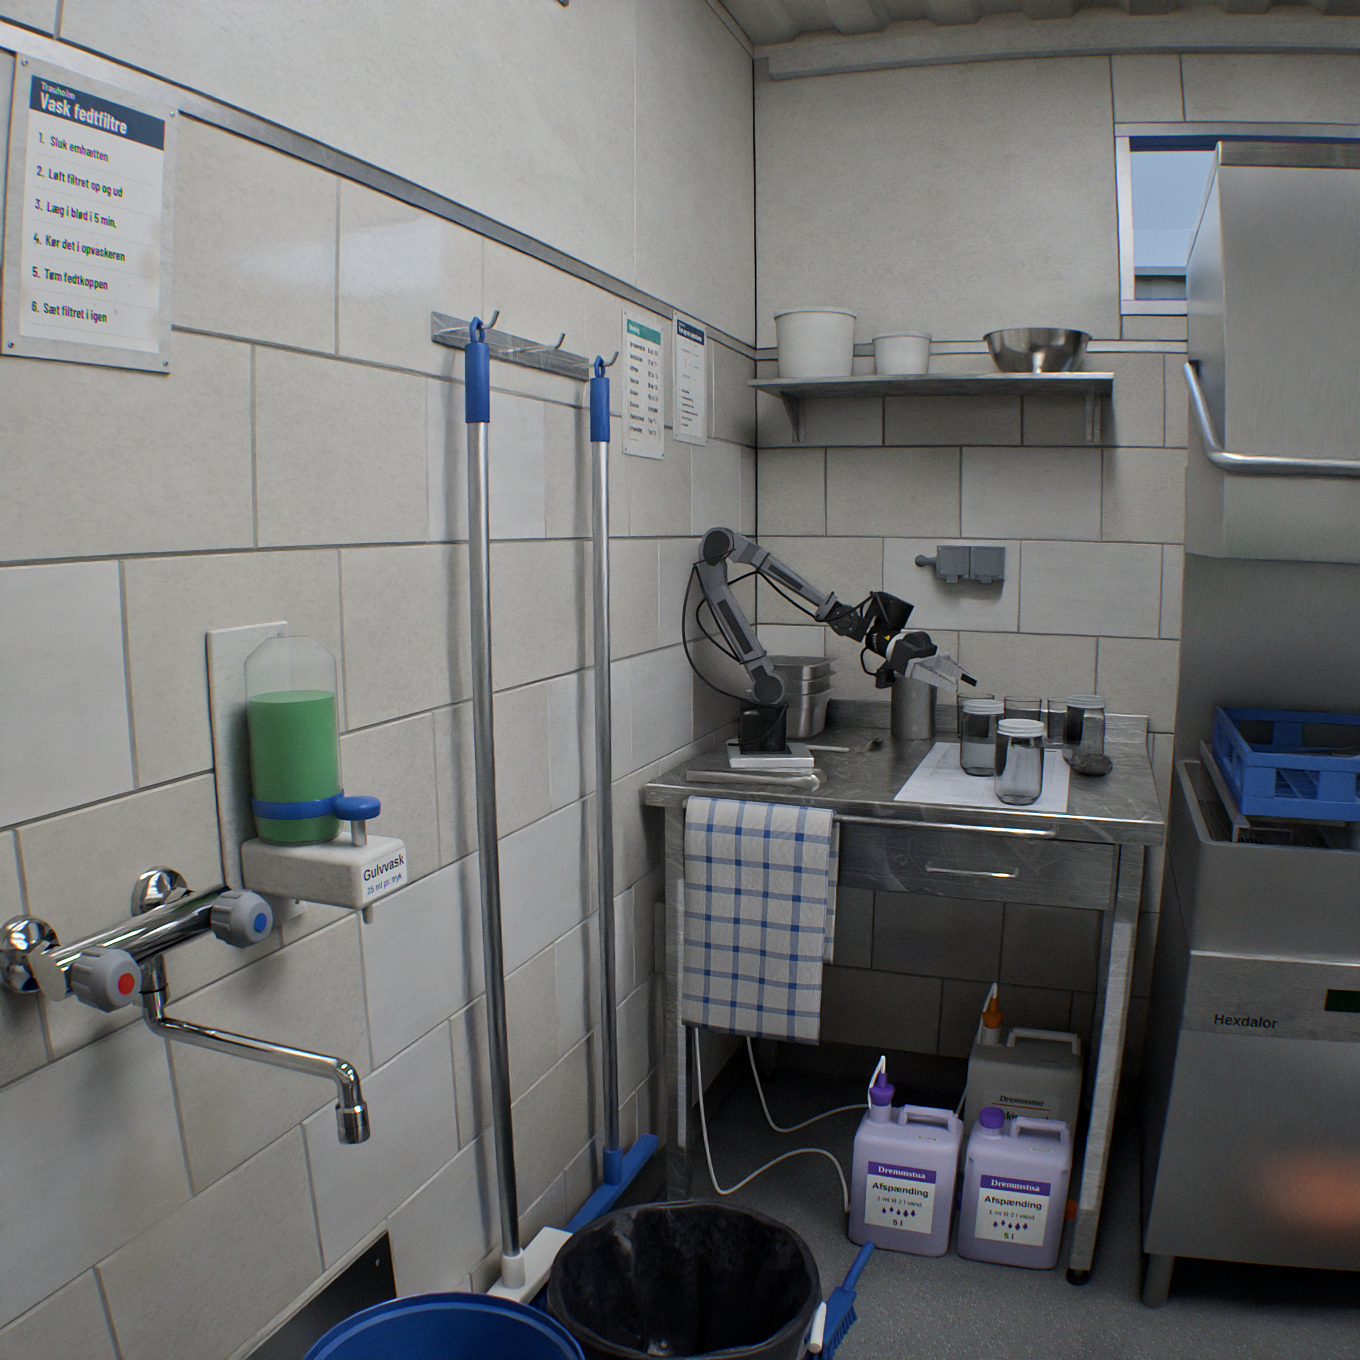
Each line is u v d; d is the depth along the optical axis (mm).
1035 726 1720
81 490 821
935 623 2402
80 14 742
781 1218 2070
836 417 2410
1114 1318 1706
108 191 801
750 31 2243
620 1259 1547
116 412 846
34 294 749
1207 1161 1637
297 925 1109
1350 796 1573
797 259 2383
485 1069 1486
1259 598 2080
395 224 1182
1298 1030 1546
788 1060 2684
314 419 1088
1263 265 1410
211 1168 986
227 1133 1009
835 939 2593
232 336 968
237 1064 1024
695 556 2154
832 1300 1728
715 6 2085
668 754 2086
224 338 960
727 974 1843
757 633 2551
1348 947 1517
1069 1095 2079
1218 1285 1759
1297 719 2017
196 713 962
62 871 824
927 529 2377
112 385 839
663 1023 2127
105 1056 865
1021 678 2352
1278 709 2096
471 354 1283
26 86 707
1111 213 2129
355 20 1068
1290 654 2073
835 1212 2085
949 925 2490
